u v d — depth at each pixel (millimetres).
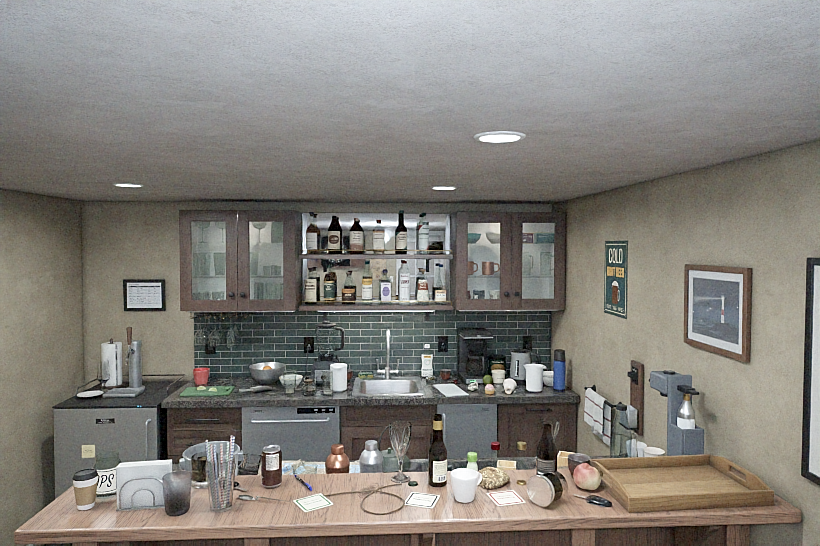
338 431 3562
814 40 851
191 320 4078
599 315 3300
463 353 4067
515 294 3844
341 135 1598
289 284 3782
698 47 882
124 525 1606
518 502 1752
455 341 4185
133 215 4030
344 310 3925
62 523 1616
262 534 1613
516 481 1913
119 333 4051
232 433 3543
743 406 1992
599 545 1933
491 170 2333
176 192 3350
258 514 1674
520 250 3866
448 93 1153
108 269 4032
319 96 1179
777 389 1821
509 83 1081
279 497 1787
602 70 999
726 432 2089
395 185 2927
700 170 2260
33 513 3453
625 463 2000
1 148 1828
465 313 4182
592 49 893
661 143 1708
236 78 1053
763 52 904
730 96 1170
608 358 3169
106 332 4045
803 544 1708
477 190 3180
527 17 768
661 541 1945
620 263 3006
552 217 3872
